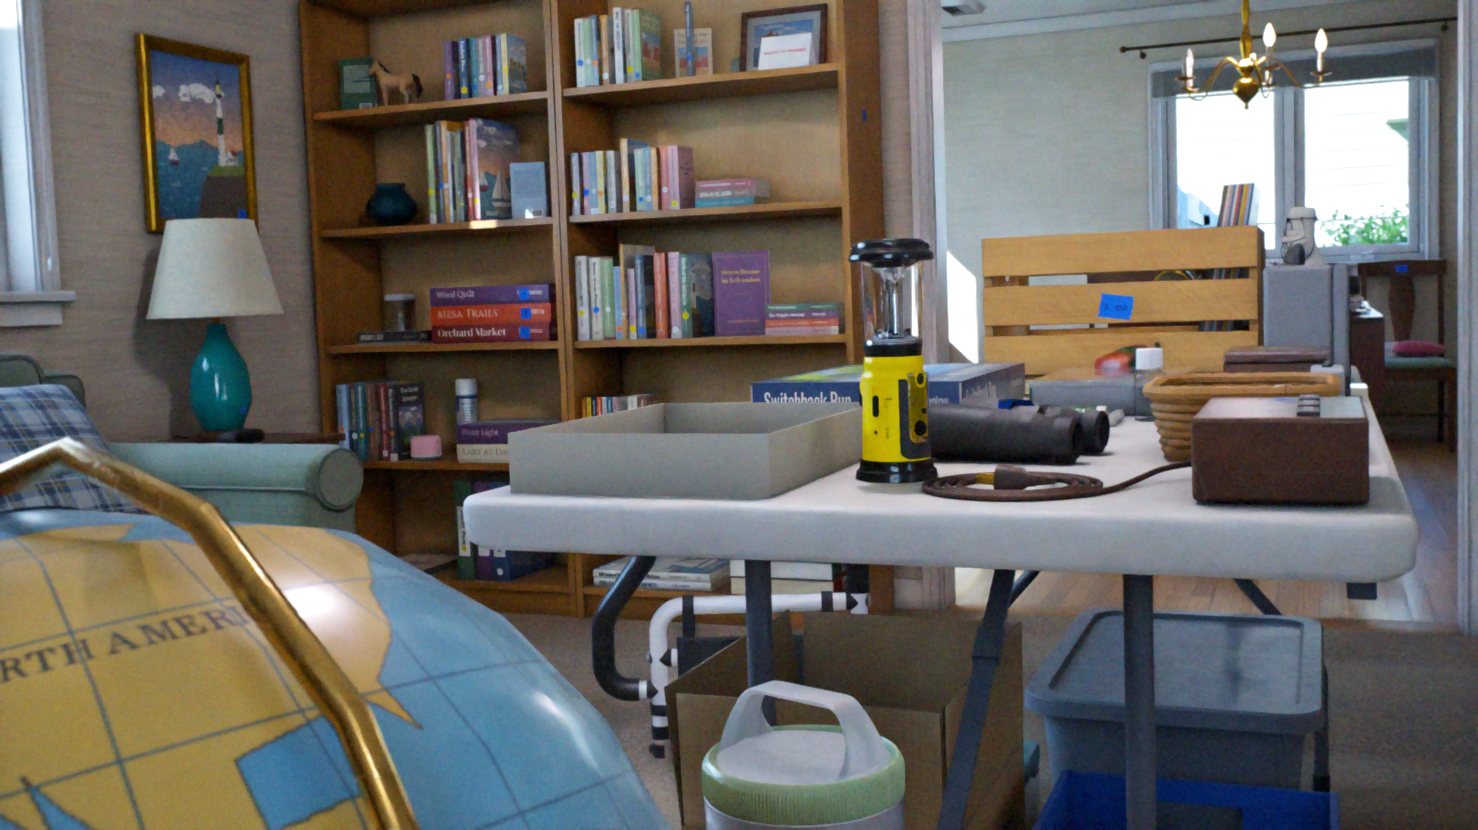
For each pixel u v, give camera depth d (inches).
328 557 13.62
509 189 171.03
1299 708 75.88
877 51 157.11
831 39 159.36
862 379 50.13
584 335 160.86
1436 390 305.33
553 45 158.36
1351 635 142.94
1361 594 40.59
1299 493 40.61
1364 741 110.40
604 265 159.55
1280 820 69.56
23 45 134.68
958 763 54.13
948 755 60.10
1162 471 46.81
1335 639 141.59
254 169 162.62
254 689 11.33
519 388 177.59
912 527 42.84
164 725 10.78
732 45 163.71
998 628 58.76
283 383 168.69
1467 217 138.03
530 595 165.73
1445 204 301.89
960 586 172.97
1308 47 309.22
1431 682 125.62
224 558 11.72
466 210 165.88
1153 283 94.20
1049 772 105.88
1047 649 141.62
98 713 10.69
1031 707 80.47
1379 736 111.47
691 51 154.03
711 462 46.95
